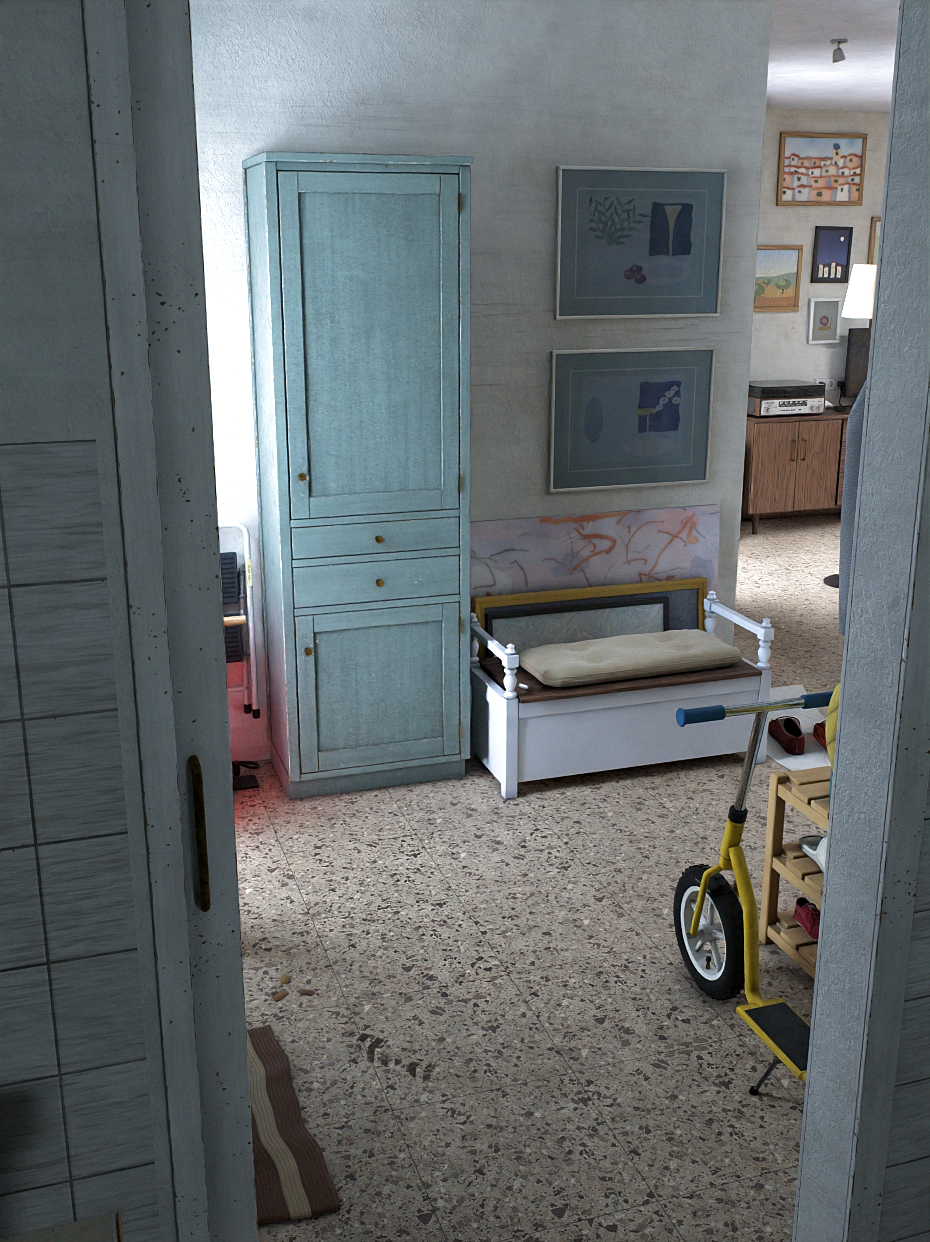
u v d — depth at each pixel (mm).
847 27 4757
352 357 3674
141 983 1499
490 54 3956
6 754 1372
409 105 3919
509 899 3405
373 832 3797
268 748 4333
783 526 7991
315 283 3585
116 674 1391
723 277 4409
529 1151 2453
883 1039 1895
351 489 3778
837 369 8080
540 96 4040
